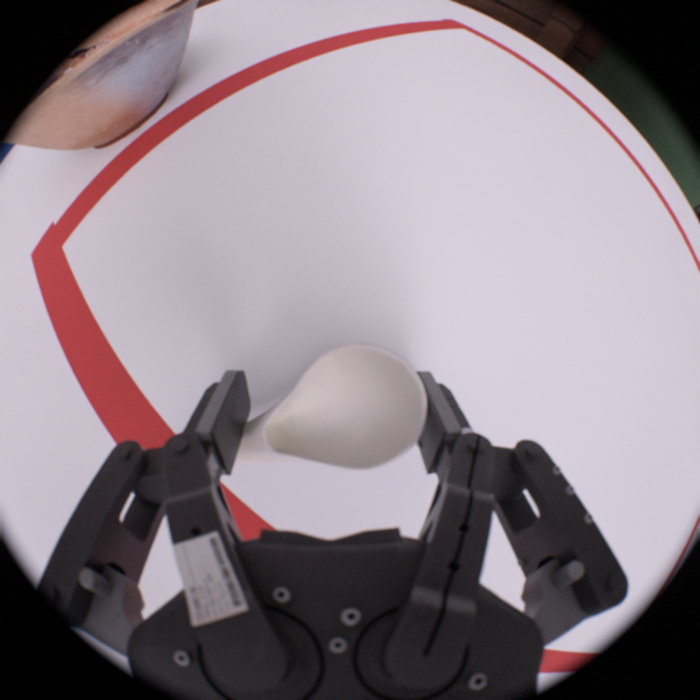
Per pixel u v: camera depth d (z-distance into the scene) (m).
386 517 0.116
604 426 0.131
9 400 0.101
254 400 0.120
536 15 0.380
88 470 0.104
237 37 0.174
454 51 0.189
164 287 0.125
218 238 0.131
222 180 0.137
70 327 0.116
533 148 0.164
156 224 0.130
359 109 0.154
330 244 0.134
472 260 0.139
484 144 0.157
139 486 0.057
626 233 0.162
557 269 0.145
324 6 0.202
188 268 0.128
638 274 0.156
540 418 0.129
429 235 0.140
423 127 0.155
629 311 0.148
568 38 0.332
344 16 0.194
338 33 0.180
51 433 0.104
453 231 0.141
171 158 0.138
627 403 0.135
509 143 0.161
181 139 0.141
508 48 0.216
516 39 0.237
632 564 0.113
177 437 0.067
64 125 0.073
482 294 0.137
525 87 0.188
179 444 0.063
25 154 0.136
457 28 0.212
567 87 0.213
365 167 0.144
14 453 0.094
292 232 0.134
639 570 0.111
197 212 0.133
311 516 0.114
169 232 0.130
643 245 0.164
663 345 0.148
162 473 0.060
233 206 0.135
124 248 0.127
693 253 0.190
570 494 0.051
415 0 0.237
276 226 0.134
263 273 0.130
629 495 0.125
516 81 0.189
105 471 0.050
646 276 0.158
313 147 0.145
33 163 0.134
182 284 0.126
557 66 0.232
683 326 0.158
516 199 0.151
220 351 0.123
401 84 0.164
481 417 0.127
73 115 0.072
